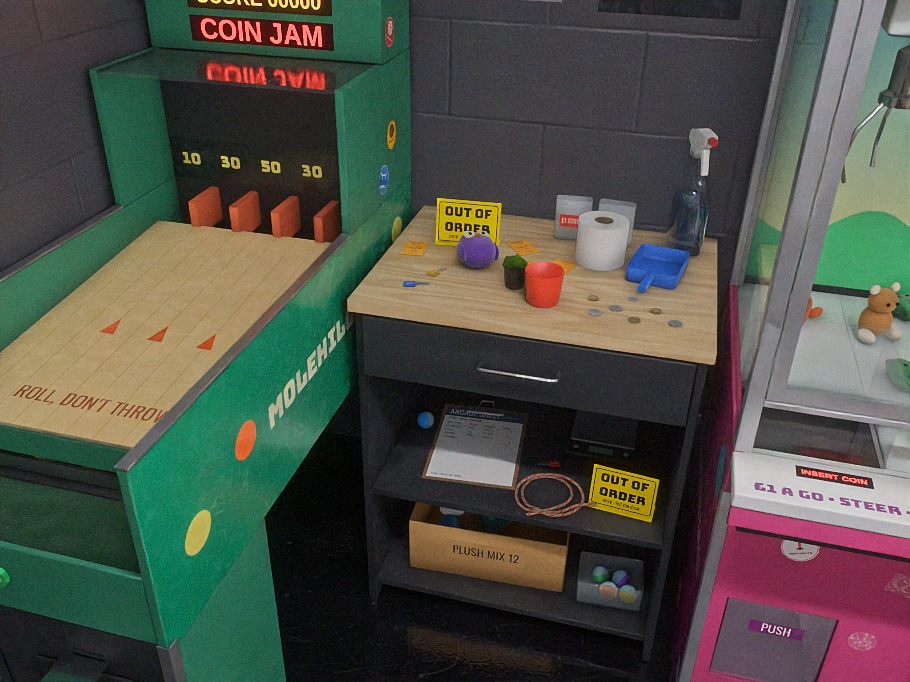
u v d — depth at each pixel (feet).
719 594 5.280
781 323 4.292
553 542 7.493
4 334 5.215
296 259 6.101
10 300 5.222
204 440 4.214
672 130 6.369
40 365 5.087
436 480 6.710
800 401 4.478
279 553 7.701
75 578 4.084
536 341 5.461
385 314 5.664
